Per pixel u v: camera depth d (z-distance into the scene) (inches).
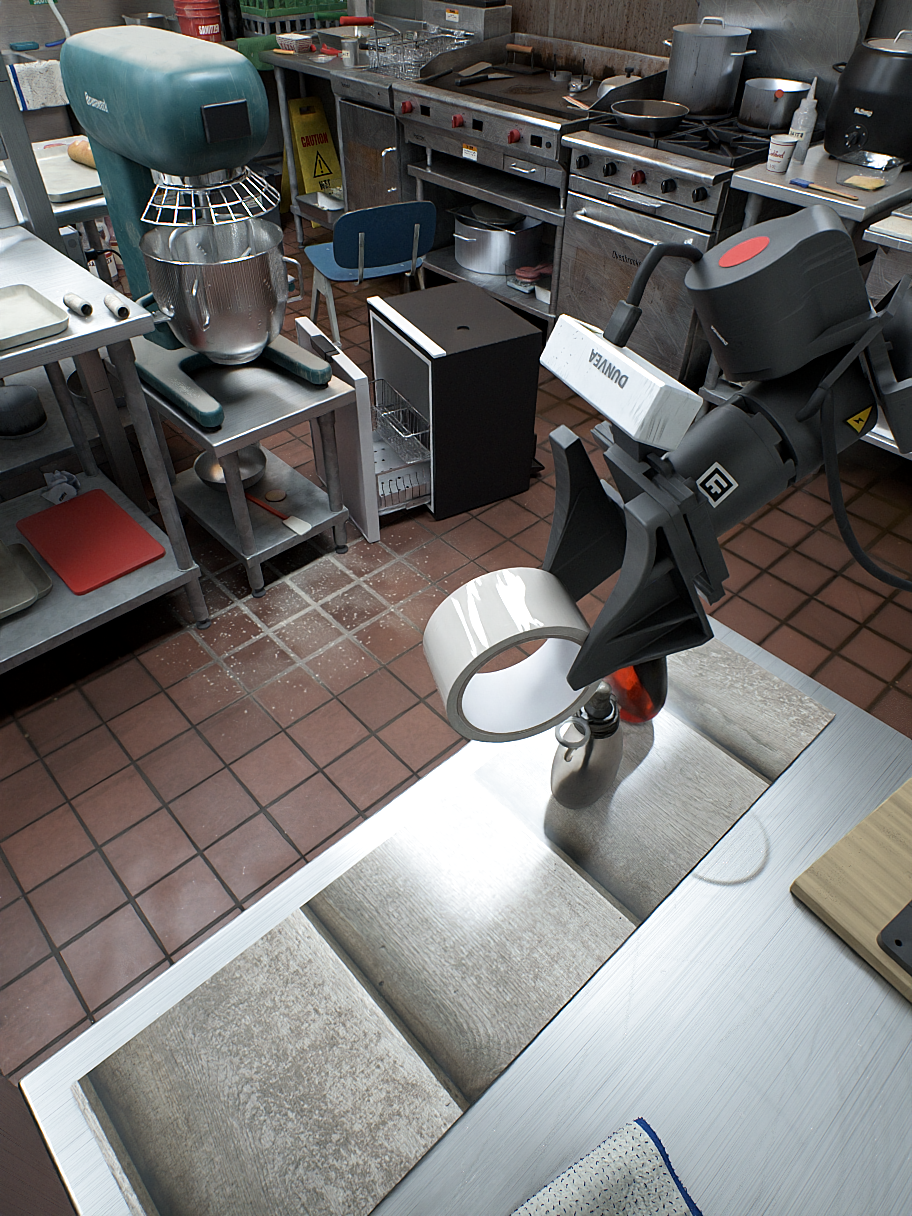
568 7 128.24
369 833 29.89
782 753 32.64
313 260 117.41
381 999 25.41
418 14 151.36
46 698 78.89
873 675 82.31
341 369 84.76
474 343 87.89
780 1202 21.76
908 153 91.17
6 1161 27.89
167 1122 22.88
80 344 59.55
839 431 15.34
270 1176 21.96
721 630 38.03
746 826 30.28
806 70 103.20
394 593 90.77
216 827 68.58
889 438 99.58
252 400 78.85
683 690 35.08
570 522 17.08
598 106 107.83
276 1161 22.22
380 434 99.04
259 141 63.76
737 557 96.14
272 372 83.21
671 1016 25.25
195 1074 23.79
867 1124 23.14
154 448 70.55
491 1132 22.89
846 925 26.76
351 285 156.54
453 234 135.57
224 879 65.10
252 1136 22.65
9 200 74.85
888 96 87.60
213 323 70.03
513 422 96.73
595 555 18.01
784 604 90.11
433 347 86.27
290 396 79.53
